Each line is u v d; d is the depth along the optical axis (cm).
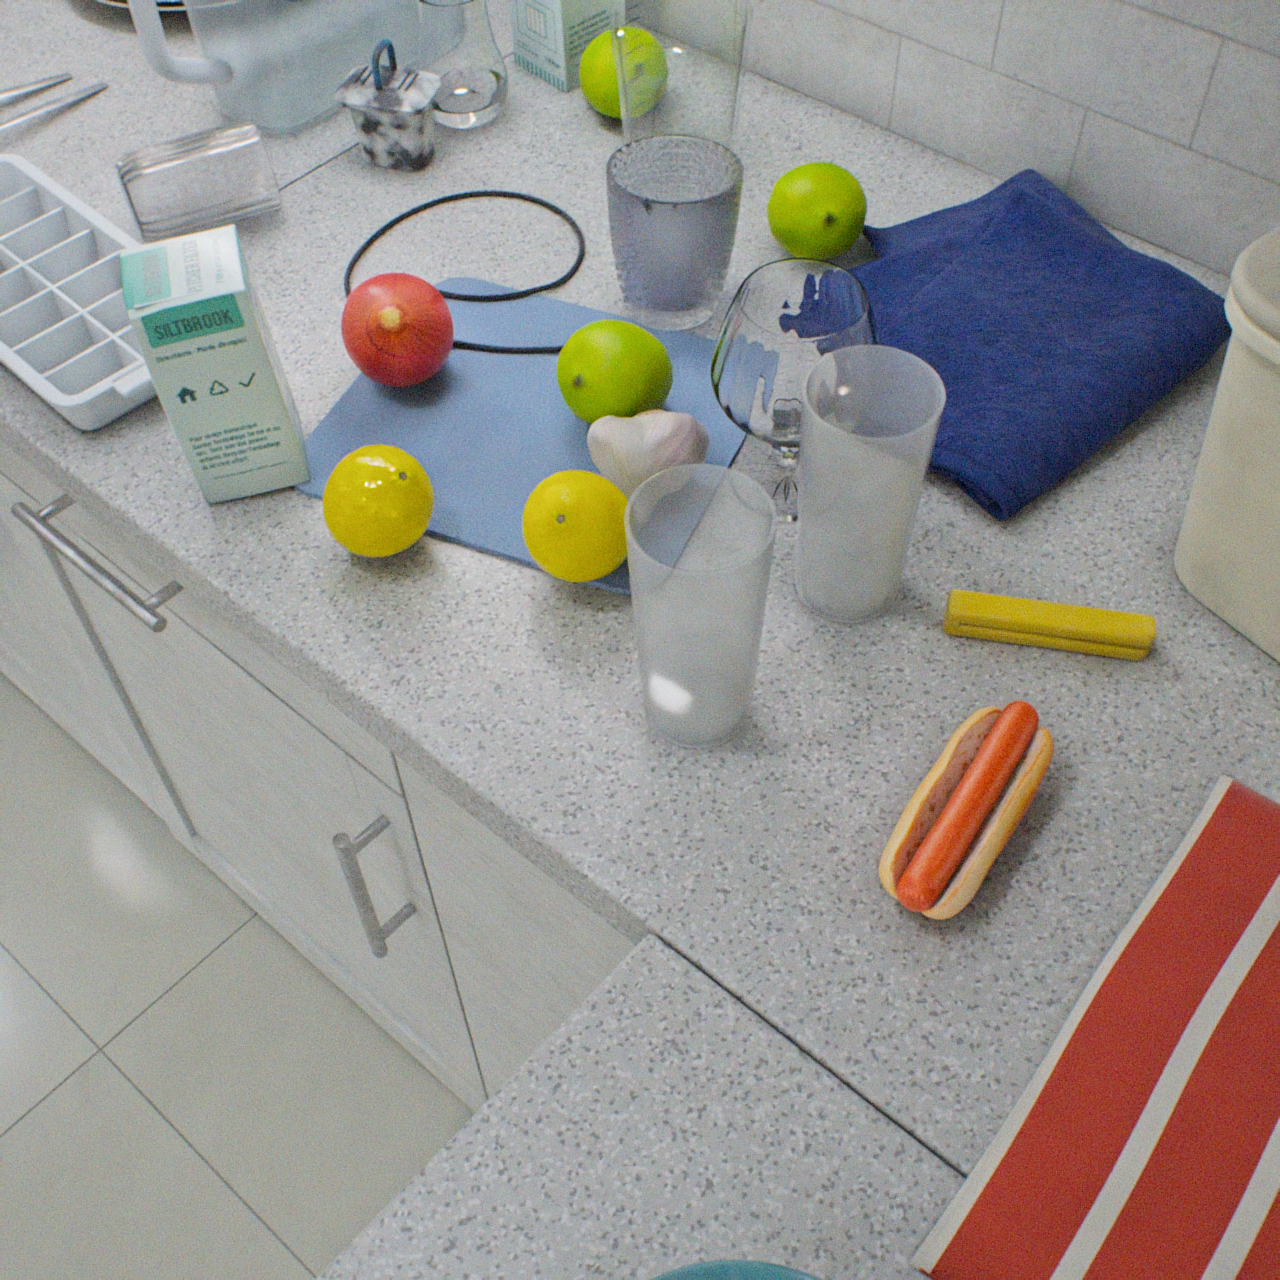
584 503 76.7
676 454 82.4
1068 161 100.9
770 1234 60.2
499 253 102.0
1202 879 69.4
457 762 75.3
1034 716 71.3
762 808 73.0
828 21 107.5
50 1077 160.8
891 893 67.6
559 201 105.6
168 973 168.2
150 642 120.9
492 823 75.7
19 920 173.1
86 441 91.2
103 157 110.8
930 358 89.5
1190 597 80.8
